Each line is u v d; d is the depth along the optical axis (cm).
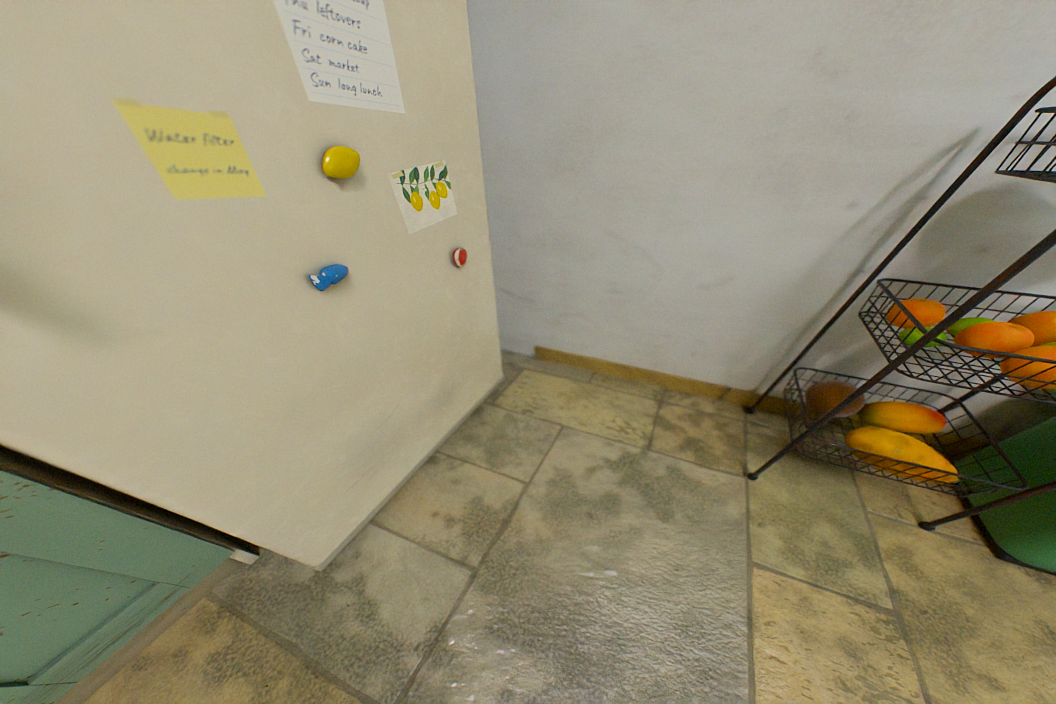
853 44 49.2
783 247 71.0
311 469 50.7
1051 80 42.3
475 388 92.3
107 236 25.1
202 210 29.3
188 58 25.5
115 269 26.0
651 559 67.0
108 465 29.8
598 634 57.0
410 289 55.8
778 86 54.9
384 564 66.1
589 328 107.4
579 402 105.7
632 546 69.1
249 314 35.6
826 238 67.1
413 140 46.0
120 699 50.3
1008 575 64.8
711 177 67.0
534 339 120.9
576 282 96.7
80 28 21.1
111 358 27.6
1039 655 54.9
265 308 36.8
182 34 24.9
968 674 52.9
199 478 37.0
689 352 99.5
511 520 73.7
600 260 89.0
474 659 54.2
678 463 86.4
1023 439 70.1
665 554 67.8
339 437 53.5
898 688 51.6
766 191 65.3
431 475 83.2
